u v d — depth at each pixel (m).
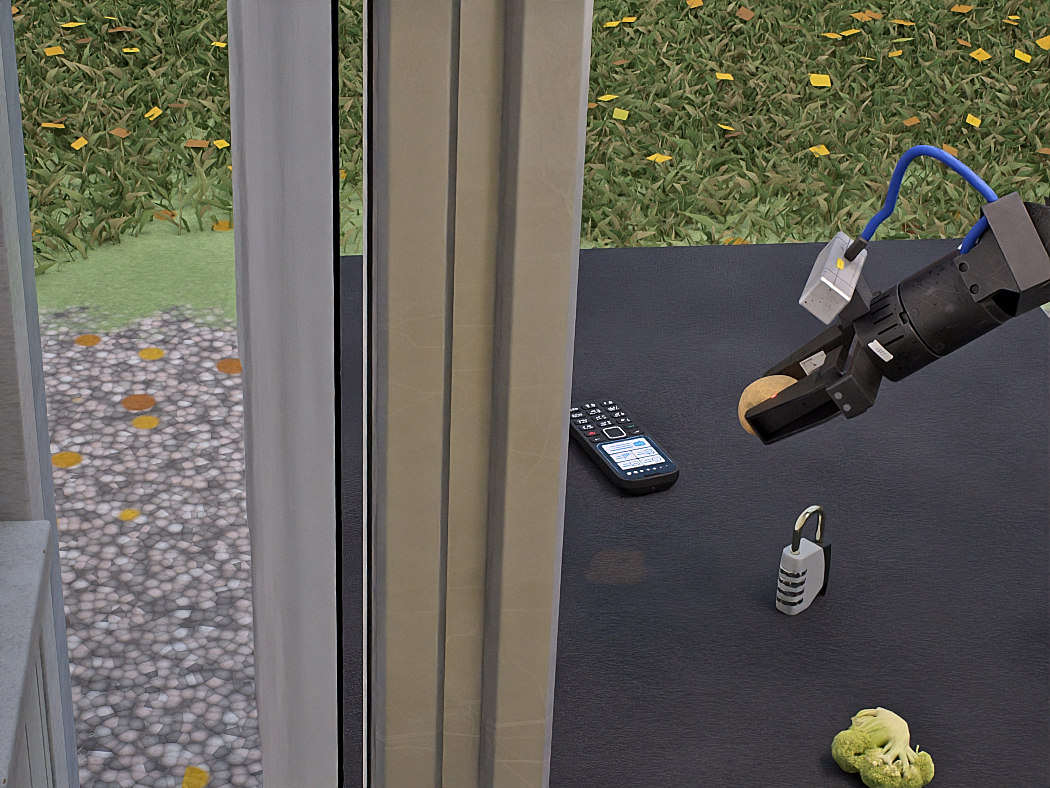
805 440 1.759
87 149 4.198
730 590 1.557
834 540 1.623
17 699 1.738
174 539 3.028
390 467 0.314
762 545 1.613
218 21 4.819
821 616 1.531
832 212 4.128
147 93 4.468
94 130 4.309
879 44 4.810
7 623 1.831
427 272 0.298
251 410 1.262
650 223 3.986
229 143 4.229
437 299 0.301
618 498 1.666
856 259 1.373
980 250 1.299
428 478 0.316
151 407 3.367
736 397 1.821
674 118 4.464
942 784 1.367
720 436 1.760
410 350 0.304
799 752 1.391
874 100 4.566
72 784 2.299
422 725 0.339
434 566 0.324
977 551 1.617
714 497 1.673
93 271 3.799
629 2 4.966
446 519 0.321
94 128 4.278
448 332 0.305
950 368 1.884
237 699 2.702
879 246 2.113
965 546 1.623
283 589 0.745
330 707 0.403
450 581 0.334
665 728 1.408
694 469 1.710
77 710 2.670
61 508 3.090
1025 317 1.982
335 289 0.341
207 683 2.730
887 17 4.993
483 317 0.311
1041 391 1.852
